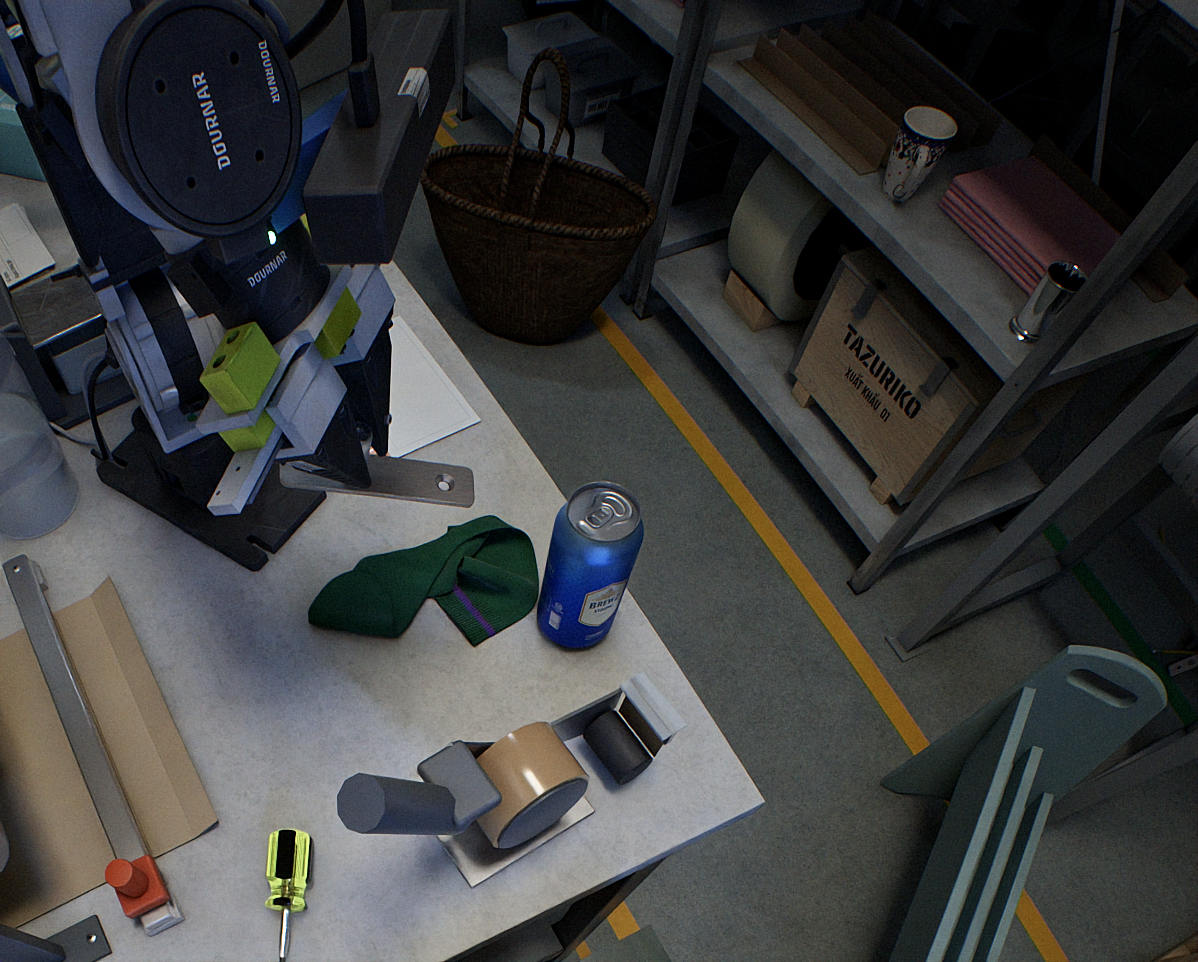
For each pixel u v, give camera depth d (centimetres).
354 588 59.0
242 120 18.8
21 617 58.1
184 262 26.6
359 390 35.9
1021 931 132.1
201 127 18.5
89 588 60.7
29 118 33.2
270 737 57.3
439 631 58.6
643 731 52.0
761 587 147.3
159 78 17.2
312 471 37.0
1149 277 99.0
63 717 56.0
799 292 136.8
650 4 115.5
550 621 55.4
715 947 133.5
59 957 53.2
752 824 137.7
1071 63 151.8
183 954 54.3
